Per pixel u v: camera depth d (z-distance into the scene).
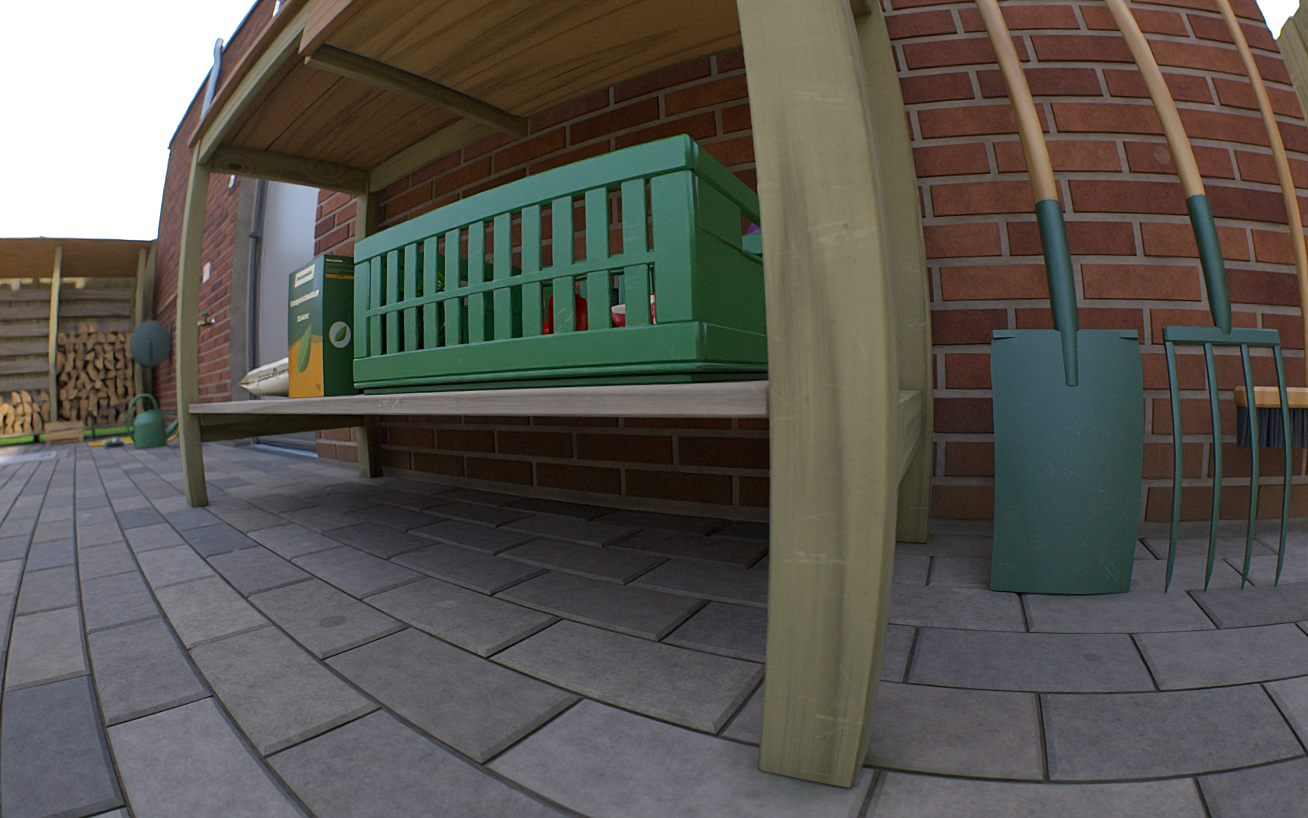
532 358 0.418
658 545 0.777
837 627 0.255
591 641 0.479
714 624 0.505
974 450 0.700
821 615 0.260
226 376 2.294
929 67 0.669
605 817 0.250
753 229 0.695
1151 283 0.529
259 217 2.279
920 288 0.670
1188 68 0.419
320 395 0.707
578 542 0.811
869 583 0.246
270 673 0.367
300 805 0.229
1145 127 0.491
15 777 0.124
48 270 2.729
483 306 0.445
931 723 0.300
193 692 0.309
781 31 0.244
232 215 2.237
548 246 1.081
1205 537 0.482
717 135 0.876
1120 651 0.314
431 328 0.479
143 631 0.385
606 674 0.417
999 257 0.660
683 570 0.667
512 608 0.555
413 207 1.327
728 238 0.403
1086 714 0.256
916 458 0.690
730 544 0.765
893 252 0.684
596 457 1.053
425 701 0.363
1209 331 0.374
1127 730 0.221
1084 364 0.463
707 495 0.933
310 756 0.272
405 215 1.343
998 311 0.665
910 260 0.673
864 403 0.244
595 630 0.503
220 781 0.221
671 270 0.356
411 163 1.231
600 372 0.388
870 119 0.247
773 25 0.246
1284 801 0.082
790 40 0.242
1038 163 0.499
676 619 0.523
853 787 0.253
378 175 1.316
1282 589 0.277
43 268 2.663
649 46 0.724
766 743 0.279
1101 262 0.574
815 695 0.262
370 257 0.525
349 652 0.429
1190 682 0.234
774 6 0.244
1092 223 0.571
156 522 0.807
